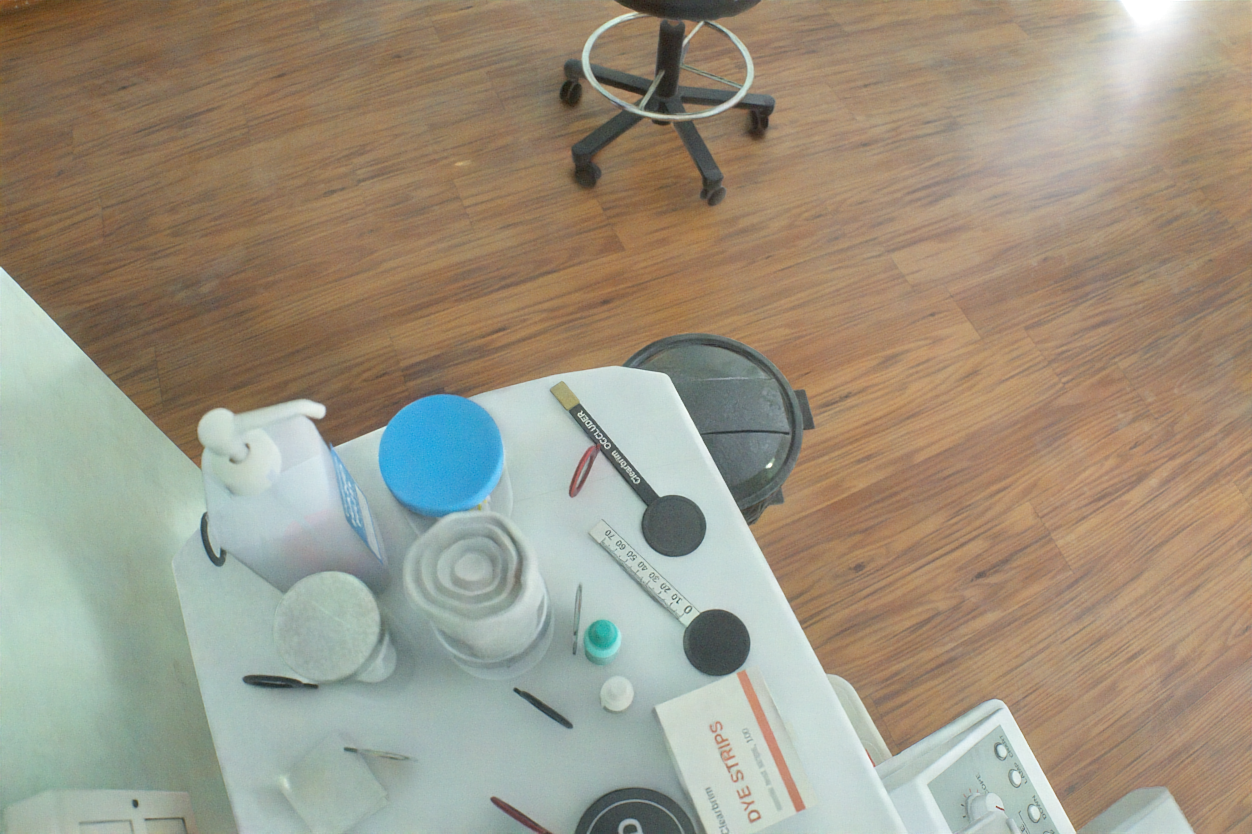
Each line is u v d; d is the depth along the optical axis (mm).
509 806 442
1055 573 1295
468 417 472
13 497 434
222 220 1527
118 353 1367
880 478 1360
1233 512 1373
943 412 1431
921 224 1644
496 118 1701
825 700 493
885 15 2001
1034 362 1500
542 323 1459
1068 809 1107
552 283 1502
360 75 1750
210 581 498
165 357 1370
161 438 752
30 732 368
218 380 1357
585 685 489
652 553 533
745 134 1728
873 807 462
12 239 1475
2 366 470
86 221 1508
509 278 1501
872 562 1287
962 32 2001
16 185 1546
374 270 1490
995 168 1750
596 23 1884
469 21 1863
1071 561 1307
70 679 424
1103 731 1168
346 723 464
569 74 1673
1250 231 1749
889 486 1354
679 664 499
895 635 1231
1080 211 1713
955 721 686
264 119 1669
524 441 564
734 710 461
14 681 371
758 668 474
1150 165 1822
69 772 386
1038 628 1247
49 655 412
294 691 470
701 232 1585
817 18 1964
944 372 1472
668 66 1516
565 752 468
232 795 436
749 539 542
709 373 1047
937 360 1483
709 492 556
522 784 457
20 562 417
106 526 554
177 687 571
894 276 1571
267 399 1347
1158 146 1863
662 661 499
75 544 494
